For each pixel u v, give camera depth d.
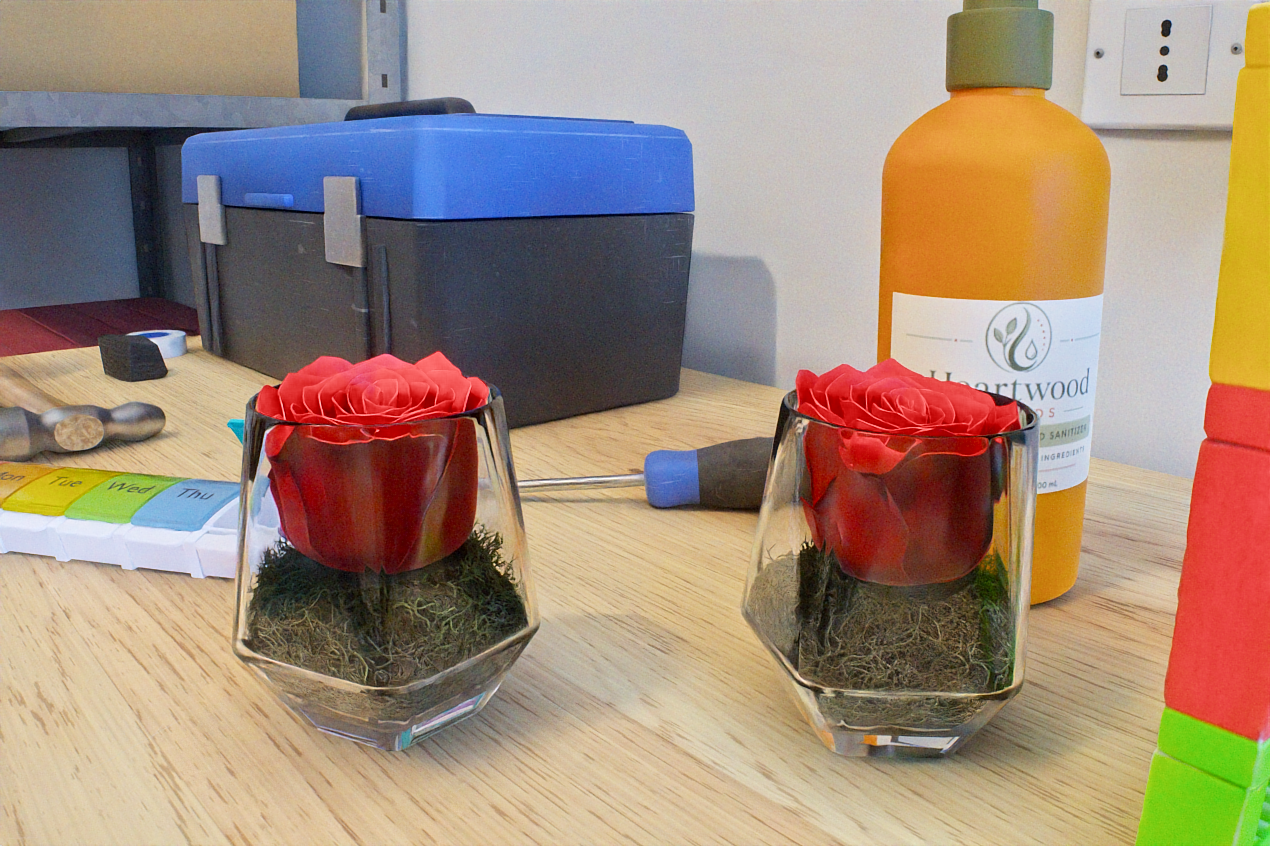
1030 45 0.323
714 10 0.720
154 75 0.931
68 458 0.516
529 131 0.552
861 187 0.651
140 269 1.720
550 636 0.329
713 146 0.742
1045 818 0.233
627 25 0.789
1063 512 0.344
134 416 0.540
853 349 0.676
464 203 0.529
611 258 0.607
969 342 0.329
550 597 0.359
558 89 0.865
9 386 0.589
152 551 0.368
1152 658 0.313
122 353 0.701
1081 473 0.347
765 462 0.439
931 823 0.233
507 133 0.542
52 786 0.238
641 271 0.626
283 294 0.671
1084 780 0.248
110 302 1.484
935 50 0.595
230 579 0.369
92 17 0.883
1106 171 0.325
